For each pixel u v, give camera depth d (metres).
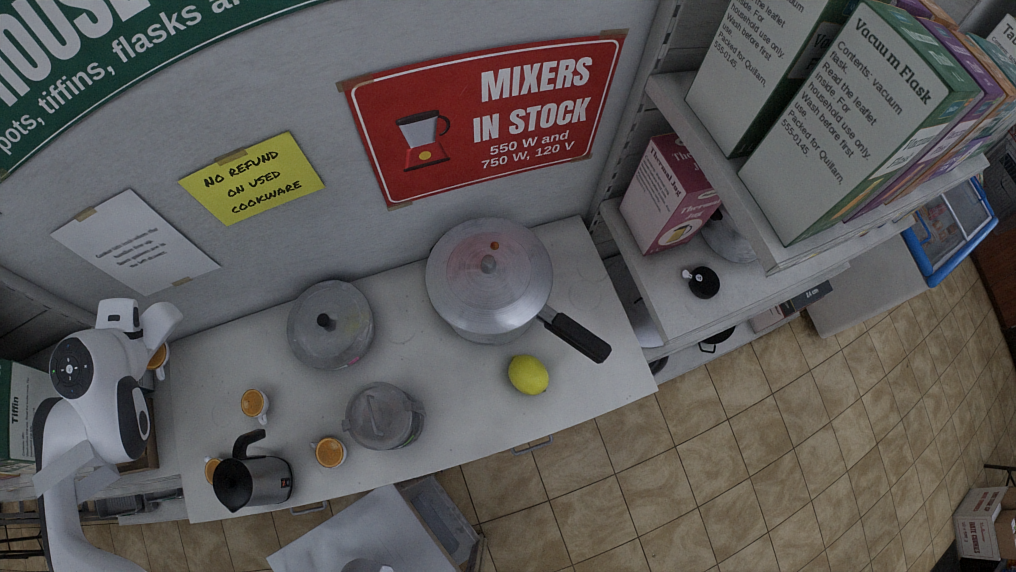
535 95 0.585
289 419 0.793
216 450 0.750
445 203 0.782
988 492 1.161
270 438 0.773
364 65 0.441
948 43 0.226
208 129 0.419
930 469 1.436
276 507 0.713
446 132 0.599
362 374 0.840
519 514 1.470
